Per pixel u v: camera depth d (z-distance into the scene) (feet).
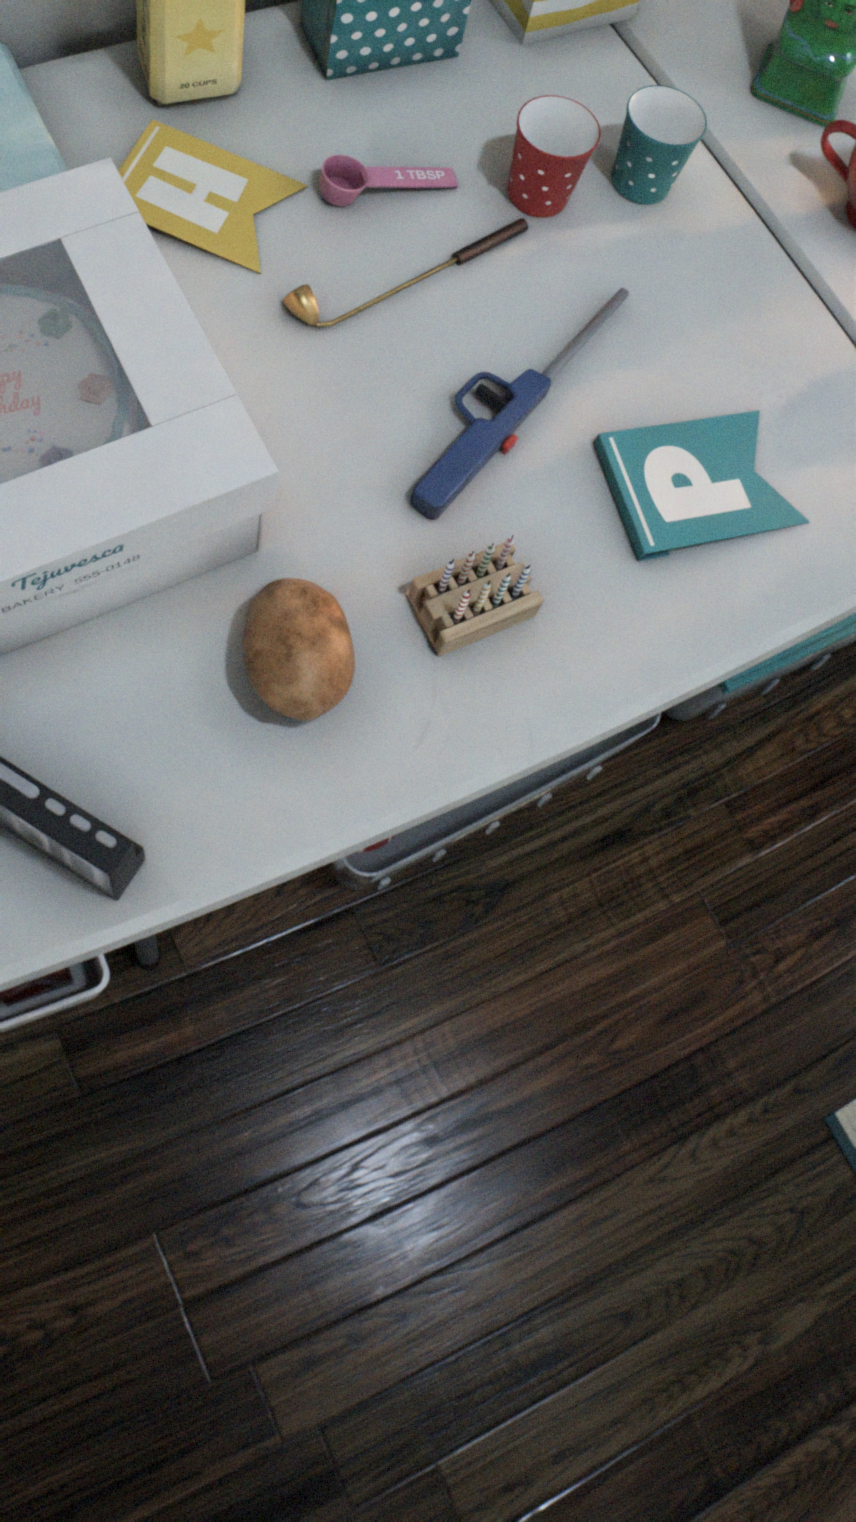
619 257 3.818
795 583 3.238
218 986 4.668
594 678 3.047
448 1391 3.865
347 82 4.135
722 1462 3.777
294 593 2.927
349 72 4.130
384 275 3.701
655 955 4.861
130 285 3.086
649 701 3.032
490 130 4.070
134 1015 4.571
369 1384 3.862
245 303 3.600
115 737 2.861
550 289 3.725
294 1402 3.811
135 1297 3.969
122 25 4.220
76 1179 4.191
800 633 3.181
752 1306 4.078
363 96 4.105
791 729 5.480
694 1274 4.138
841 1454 3.807
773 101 4.251
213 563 3.093
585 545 3.257
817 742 5.450
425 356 3.552
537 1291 4.081
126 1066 4.454
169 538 2.835
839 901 5.029
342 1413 3.801
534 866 5.052
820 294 3.840
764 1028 4.702
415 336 3.588
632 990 4.772
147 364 2.962
